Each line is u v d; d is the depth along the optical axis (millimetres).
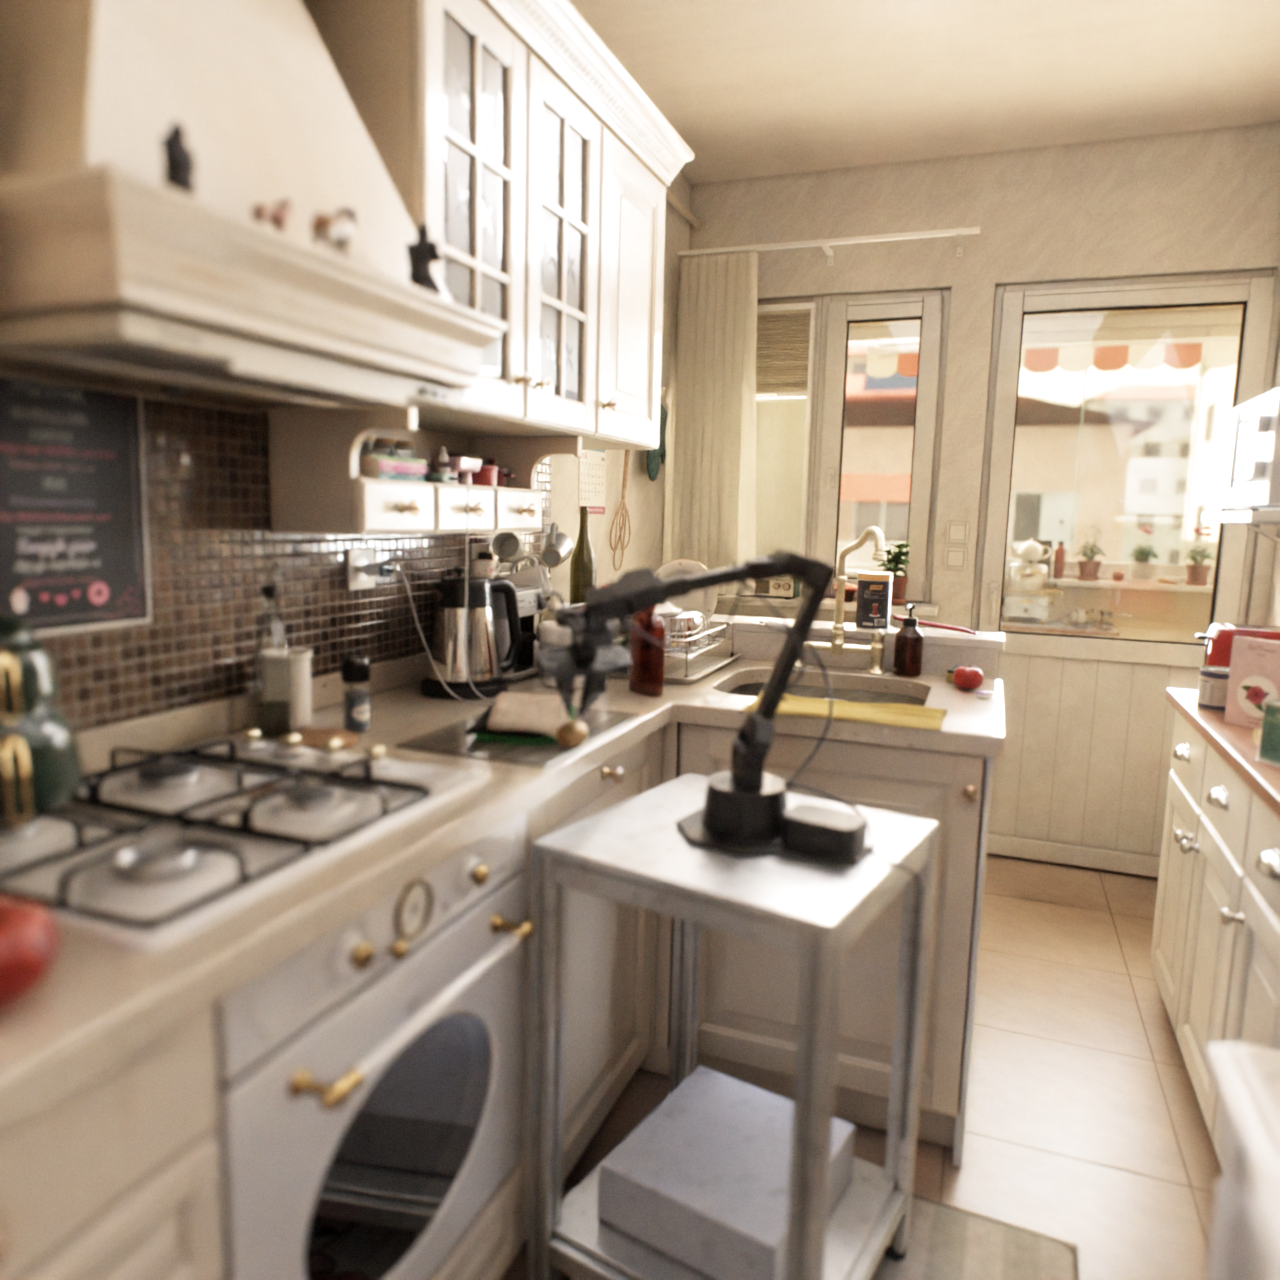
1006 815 3581
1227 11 2360
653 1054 2151
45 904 882
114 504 1371
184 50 1026
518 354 1800
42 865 994
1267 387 3118
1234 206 3066
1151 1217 1745
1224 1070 964
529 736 1559
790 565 1370
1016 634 3476
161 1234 812
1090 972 2690
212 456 1542
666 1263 1419
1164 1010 2490
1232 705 2058
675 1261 1424
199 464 1519
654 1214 1437
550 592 1535
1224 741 1893
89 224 841
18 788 1005
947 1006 1837
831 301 3598
